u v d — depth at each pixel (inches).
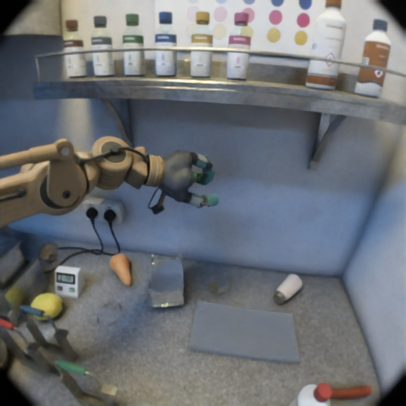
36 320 24.06
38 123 27.69
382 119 14.71
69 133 27.77
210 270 32.58
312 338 24.16
